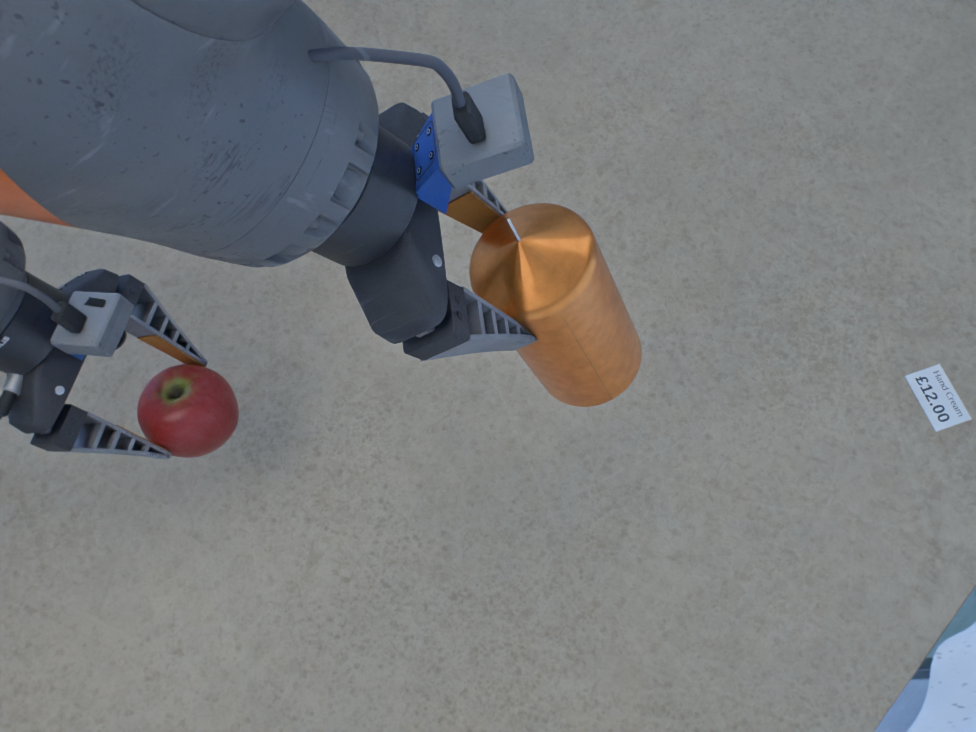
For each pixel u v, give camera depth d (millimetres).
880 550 721
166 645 695
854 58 900
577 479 742
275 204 299
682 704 679
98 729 673
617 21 918
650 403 767
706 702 679
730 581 712
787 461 748
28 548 723
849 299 802
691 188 845
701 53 903
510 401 768
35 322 527
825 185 846
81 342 504
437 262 376
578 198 842
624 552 720
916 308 799
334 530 727
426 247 374
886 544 723
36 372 538
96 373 778
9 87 217
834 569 715
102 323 506
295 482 742
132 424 761
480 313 407
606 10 923
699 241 824
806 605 705
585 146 863
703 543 723
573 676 686
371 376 776
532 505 734
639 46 907
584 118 875
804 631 698
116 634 698
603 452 751
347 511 733
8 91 218
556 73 895
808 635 697
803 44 907
